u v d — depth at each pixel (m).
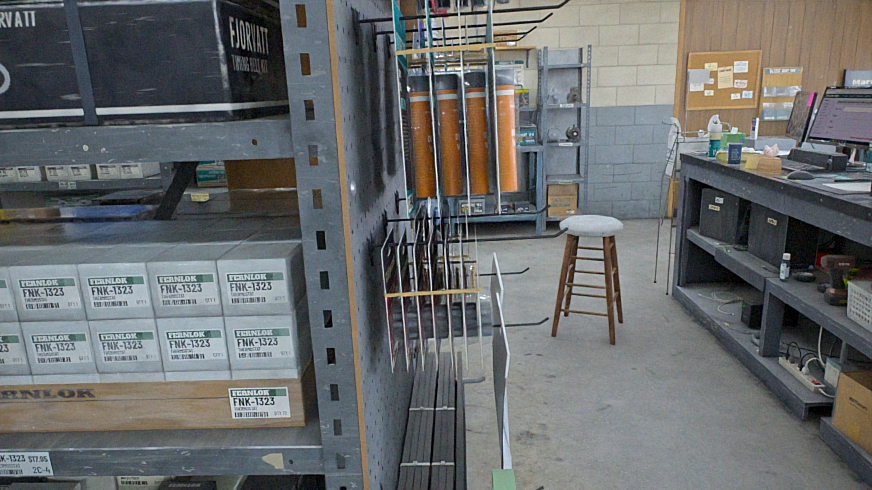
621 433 2.559
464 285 0.672
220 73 0.530
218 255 0.611
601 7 6.055
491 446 2.500
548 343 3.479
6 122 0.545
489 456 2.433
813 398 2.600
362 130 0.616
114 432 0.633
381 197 0.749
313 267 0.543
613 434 2.554
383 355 0.730
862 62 6.102
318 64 0.497
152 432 0.630
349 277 0.545
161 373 0.624
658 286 4.379
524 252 5.407
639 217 6.592
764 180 2.852
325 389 0.575
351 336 0.559
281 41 0.707
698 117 6.297
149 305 0.604
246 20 0.587
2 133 0.525
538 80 6.243
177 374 0.624
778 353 2.992
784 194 2.689
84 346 0.617
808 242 2.981
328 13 0.487
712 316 3.541
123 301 0.603
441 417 0.977
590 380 3.027
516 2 6.070
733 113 6.274
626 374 3.075
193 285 0.597
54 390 0.626
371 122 0.680
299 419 0.630
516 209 5.970
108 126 0.529
